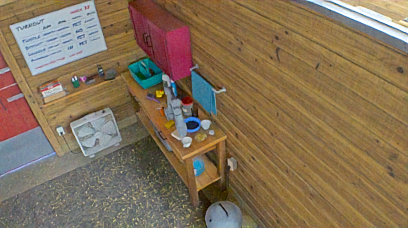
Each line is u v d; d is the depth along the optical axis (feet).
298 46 5.145
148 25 9.442
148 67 12.552
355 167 5.062
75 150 13.420
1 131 11.478
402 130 3.966
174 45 8.735
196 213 10.682
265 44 5.935
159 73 11.449
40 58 10.504
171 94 8.460
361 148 4.780
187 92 10.962
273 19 5.432
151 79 11.387
